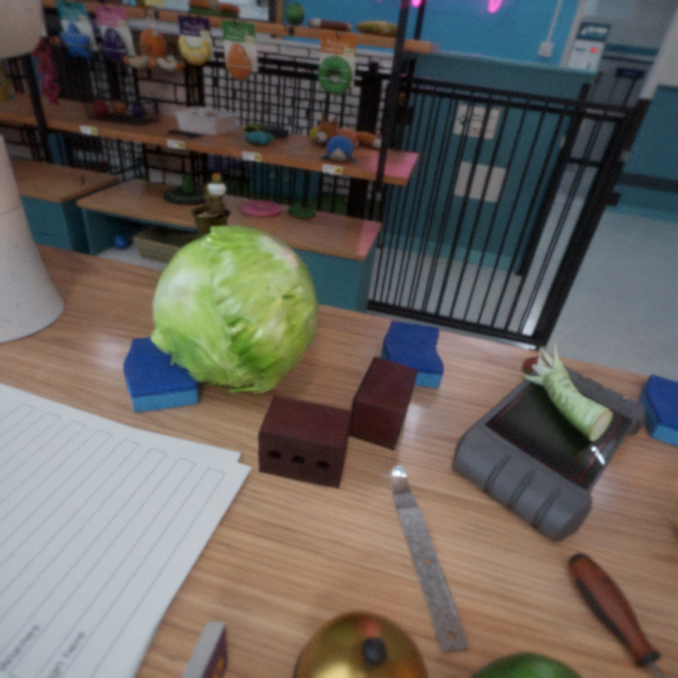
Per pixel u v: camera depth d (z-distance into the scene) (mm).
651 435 506
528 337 2387
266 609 317
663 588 360
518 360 611
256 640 301
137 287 668
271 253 425
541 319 2316
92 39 1522
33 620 292
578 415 439
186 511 369
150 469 399
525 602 340
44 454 400
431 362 539
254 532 365
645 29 6571
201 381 465
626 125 1758
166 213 1919
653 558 382
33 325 549
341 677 247
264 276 411
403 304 2684
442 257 3334
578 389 509
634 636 308
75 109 1967
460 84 1823
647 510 423
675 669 312
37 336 547
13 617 292
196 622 306
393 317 2548
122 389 486
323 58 1380
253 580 333
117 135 1704
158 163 2267
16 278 522
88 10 1495
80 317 589
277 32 1396
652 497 437
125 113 1945
